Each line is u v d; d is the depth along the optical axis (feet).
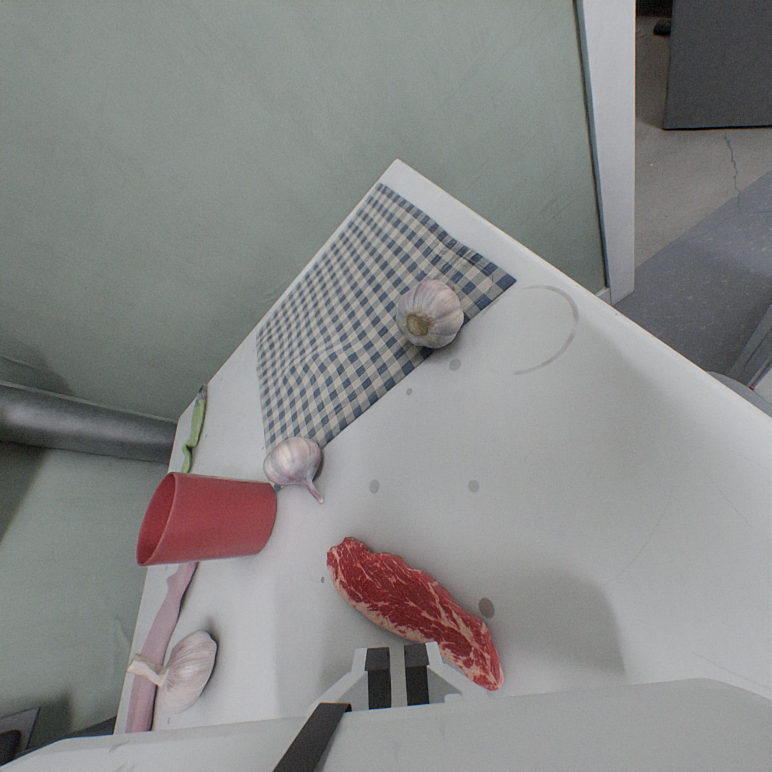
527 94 1.753
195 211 1.666
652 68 4.393
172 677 0.854
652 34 4.612
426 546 0.639
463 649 0.500
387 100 1.575
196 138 1.455
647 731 0.215
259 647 0.846
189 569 1.212
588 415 0.534
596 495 0.486
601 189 2.328
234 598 1.002
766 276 2.794
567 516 0.500
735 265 2.968
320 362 1.147
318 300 1.413
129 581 1.883
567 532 0.492
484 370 0.703
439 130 1.747
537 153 2.022
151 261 1.777
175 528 0.786
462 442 0.673
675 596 0.395
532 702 0.249
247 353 1.786
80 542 1.825
